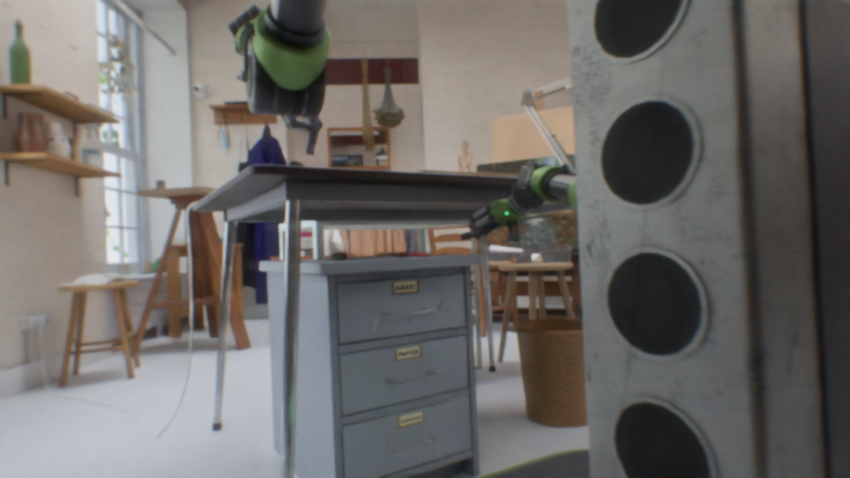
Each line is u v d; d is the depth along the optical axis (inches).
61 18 100.43
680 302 11.03
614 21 12.30
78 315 94.59
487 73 172.79
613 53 12.35
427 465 44.26
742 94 9.83
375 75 183.39
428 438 44.43
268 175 36.20
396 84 185.35
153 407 72.83
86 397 79.64
